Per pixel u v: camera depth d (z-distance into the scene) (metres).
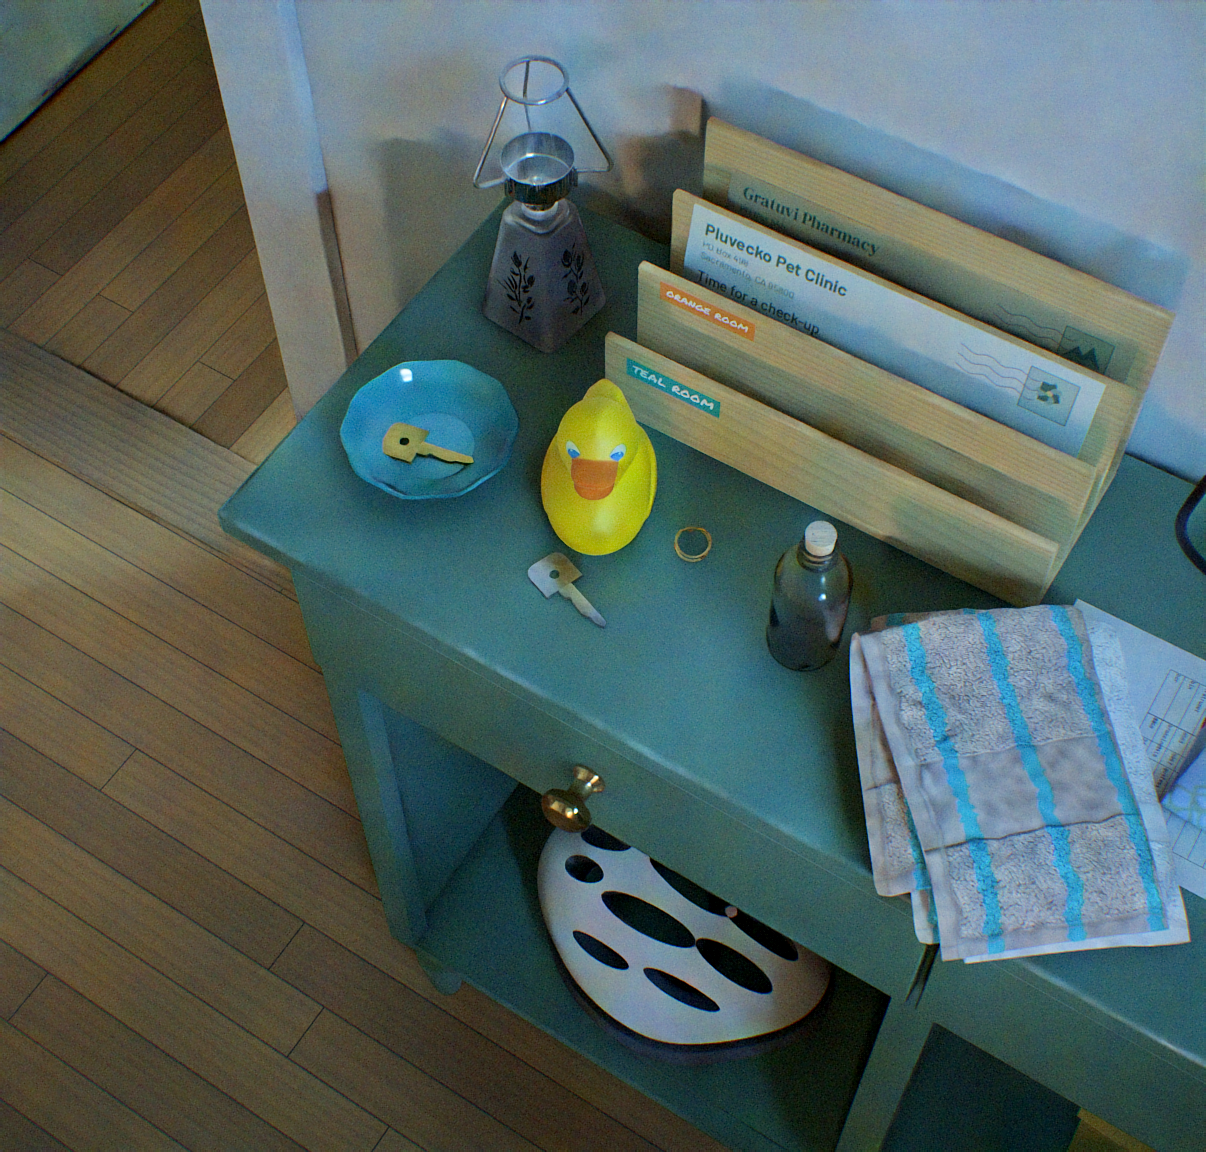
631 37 1.024
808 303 0.968
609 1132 1.601
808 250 0.951
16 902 1.733
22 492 2.007
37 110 2.354
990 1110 1.448
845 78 0.956
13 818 1.783
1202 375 0.966
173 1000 1.675
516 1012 1.512
